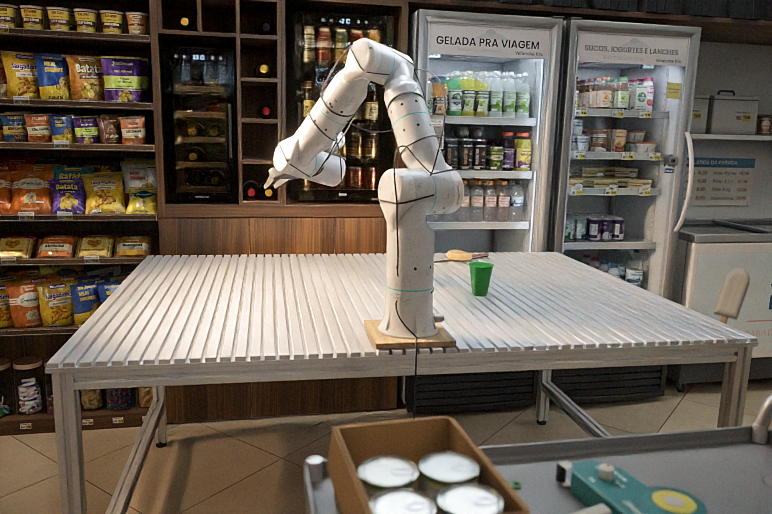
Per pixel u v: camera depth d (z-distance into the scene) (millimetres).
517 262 2781
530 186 3273
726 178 4141
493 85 3145
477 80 3194
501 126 3634
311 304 2029
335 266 2616
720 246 3408
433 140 1705
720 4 3271
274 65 3146
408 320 1666
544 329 1829
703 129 3790
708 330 1864
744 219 4126
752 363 3603
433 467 822
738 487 980
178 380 1547
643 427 3158
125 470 2214
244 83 2998
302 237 3018
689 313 2037
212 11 3070
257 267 2548
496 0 3025
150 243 2962
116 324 1775
